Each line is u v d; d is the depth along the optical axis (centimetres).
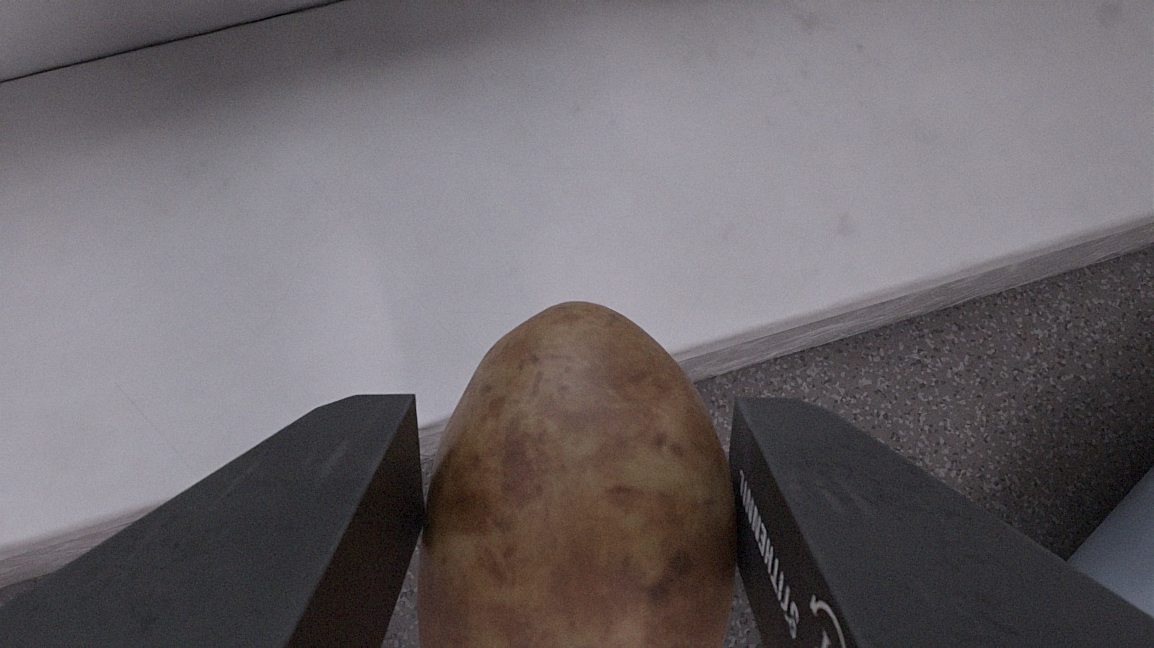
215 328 22.5
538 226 23.5
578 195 23.8
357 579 8.4
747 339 24.1
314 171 23.8
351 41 25.1
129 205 23.5
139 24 24.2
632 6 25.6
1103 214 23.8
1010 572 7.3
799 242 23.4
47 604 6.8
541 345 10.8
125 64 24.8
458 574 10.1
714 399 39.5
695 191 23.8
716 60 25.1
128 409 21.8
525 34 25.3
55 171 23.7
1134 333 40.7
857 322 33.8
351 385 22.1
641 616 9.1
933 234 23.6
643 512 9.4
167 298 22.7
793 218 23.7
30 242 23.1
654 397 10.3
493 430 10.4
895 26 25.5
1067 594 7.0
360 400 11.1
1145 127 24.7
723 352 29.4
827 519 8.1
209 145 24.0
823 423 10.5
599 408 10.0
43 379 22.0
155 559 7.5
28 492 21.2
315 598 7.0
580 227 23.5
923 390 39.7
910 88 24.9
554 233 23.4
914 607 6.8
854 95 24.8
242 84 24.6
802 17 25.6
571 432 9.8
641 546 9.3
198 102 24.4
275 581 7.1
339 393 22.0
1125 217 23.8
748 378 39.8
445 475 11.1
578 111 24.5
